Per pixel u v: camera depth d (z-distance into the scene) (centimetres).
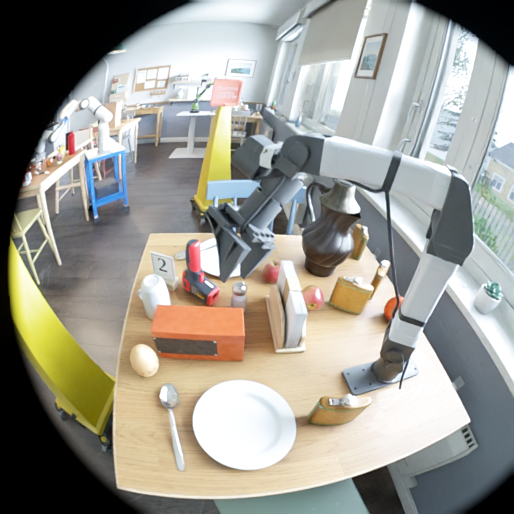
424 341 69.1
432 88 92.2
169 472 30.8
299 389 51.8
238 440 39.6
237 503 46.6
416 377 58.8
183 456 34.4
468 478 53.6
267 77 401.1
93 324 120.4
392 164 32.6
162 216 223.2
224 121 185.1
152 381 44.3
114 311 133.1
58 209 197.4
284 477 35.9
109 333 120.6
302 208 205.5
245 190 104.5
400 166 32.4
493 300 63.9
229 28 305.6
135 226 203.0
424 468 65.7
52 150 285.5
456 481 58.1
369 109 119.2
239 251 41.7
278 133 315.4
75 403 58.5
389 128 115.9
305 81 240.2
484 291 66.3
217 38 315.3
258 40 339.8
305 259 82.9
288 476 36.2
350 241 75.4
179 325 46.3
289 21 244.9
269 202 41.1
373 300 78.7
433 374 60.2
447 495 58.8
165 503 62.5
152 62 306.0
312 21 180.7
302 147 34.5
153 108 351.1
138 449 32.0
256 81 402.0
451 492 57.7
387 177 33.9
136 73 307.3
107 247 173.8
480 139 73.8
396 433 46.1
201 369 50.1
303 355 58.9
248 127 464.6
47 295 119.3
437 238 33.5
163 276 63.5
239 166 41.3
